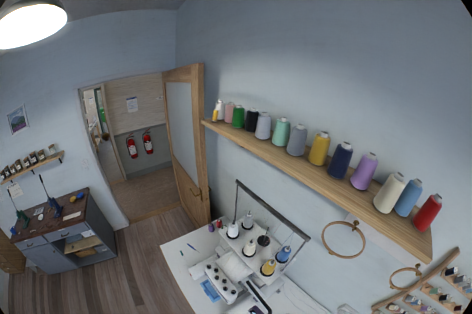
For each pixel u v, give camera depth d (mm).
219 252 885
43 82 595
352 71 336
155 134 2932
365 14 207
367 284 377
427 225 138
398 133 273
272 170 764
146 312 922
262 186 863
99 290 931
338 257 521
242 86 762
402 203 213
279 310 642
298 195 664
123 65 1141
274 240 712
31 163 718
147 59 1267
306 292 738
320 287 630
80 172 1237
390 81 248
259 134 560
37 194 827
